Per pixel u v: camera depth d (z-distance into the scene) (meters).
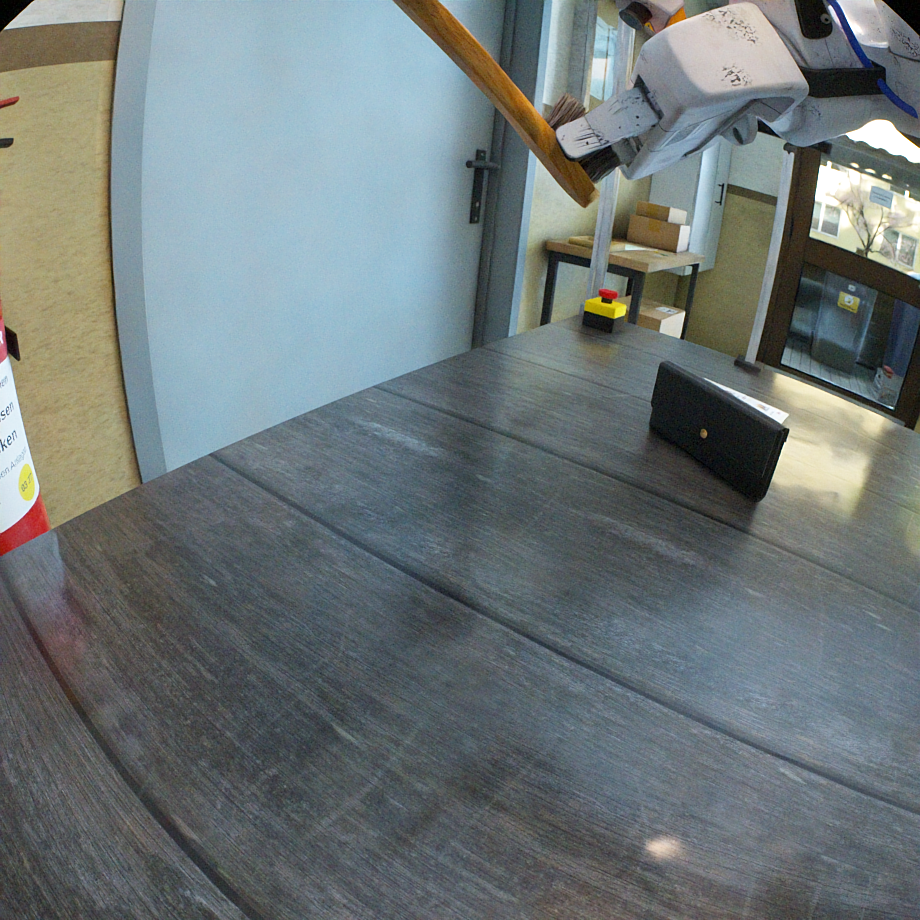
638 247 1.770
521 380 0.802
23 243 0.476
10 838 0.186
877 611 0.414
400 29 0.907
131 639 0.333
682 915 0.207
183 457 0.946
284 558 0.427
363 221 1.095
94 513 0.445
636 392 0.814
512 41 1.159
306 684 0.327
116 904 0.179
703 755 0.297
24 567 0.369
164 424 0.885
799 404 0.886
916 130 0.180
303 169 0.909
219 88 0.684
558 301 1.787
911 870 0.197
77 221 0.527
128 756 0.257
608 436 0.669
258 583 0.399
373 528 0.472
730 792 0.272
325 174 0.956
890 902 0.183
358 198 1.055
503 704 0.329
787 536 0.513
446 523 0.488
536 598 0.415
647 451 0.645
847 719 0.312
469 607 0.401
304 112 0.844
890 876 0.198
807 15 0.161
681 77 0.166
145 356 0.697
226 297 0.897
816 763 0.283
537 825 0.258
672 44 0.159
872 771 0.270
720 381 0.923
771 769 0.283
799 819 0.249
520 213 1.393
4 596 0.337
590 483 0.568
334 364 1.200
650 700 0.335
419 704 0.324
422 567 0.435
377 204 1.106
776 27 0.186
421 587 0.415
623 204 1.983
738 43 0.154
